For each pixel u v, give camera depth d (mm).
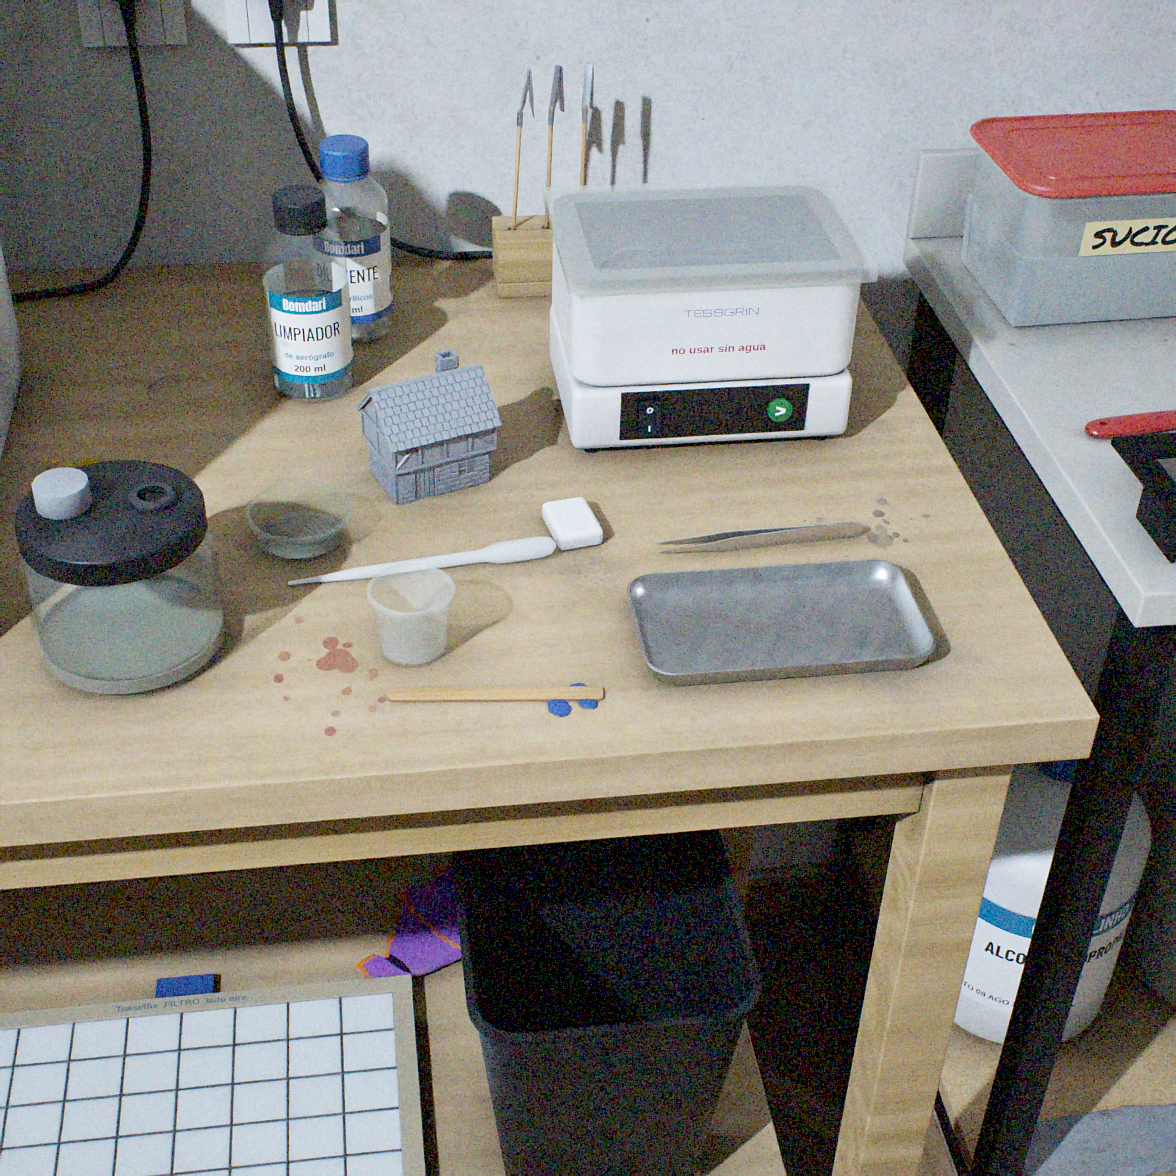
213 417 1108
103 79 1210
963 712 893
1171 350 1216
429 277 1276
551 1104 1232
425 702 888
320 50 1219
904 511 1042
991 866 1395
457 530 1014
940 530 1027
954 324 1262
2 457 1064
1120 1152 1420
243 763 848
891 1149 1155
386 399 1006
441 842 935
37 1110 1393
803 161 1325
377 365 1168
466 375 1026
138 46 1199
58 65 1199
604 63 1255
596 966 1413
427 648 924
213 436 1090
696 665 915
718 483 1062
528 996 1420
